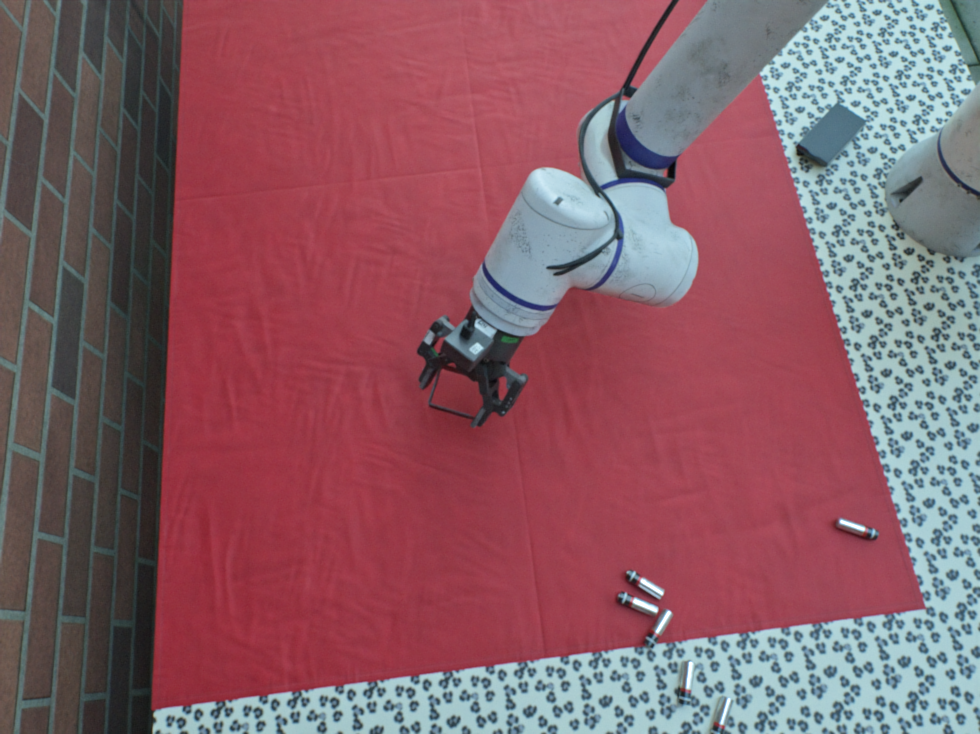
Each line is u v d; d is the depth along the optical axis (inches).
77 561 45.03
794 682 34.90
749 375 40.39
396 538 37.49
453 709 34.67
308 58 48.69
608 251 31.22
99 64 56.36
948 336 41.09
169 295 63.97
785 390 40.05
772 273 42.60
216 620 36.19
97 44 56.45
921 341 41.01
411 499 38.19
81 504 46.25
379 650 35.60
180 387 40.55
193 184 45.28
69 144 50.40
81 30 54.18
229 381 40.64
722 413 39.63
